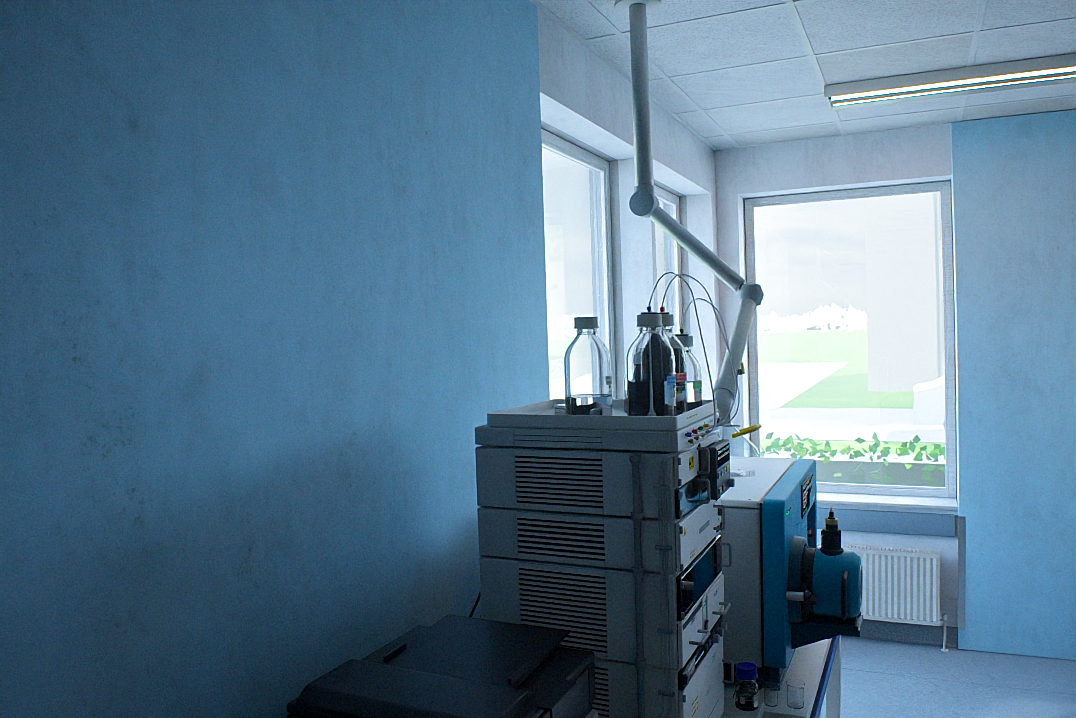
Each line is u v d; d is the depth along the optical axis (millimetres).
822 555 2115
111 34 1219
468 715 1219
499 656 1465
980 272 4283
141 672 1248
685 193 4780
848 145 4583
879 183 4590
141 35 1268
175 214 1329
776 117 4160
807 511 2458
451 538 2099
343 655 1697
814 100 3850
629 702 1655
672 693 1607
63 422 1143
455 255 2142
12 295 1078
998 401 4269
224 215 1426
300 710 1311
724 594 2115
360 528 1760
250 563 1466
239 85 1460
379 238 1841
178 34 1335
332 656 1665
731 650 2113
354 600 1735
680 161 4195
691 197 4857
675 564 1609
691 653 1668
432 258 2041
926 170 4412
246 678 1448
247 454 1467
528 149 2554
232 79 1444
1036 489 4204
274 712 1509
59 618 1127
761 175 4800
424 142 2015
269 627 1505
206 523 1377
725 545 2110
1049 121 4108
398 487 1891
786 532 2068
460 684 1330
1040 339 4171
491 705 1250
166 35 1313
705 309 4848
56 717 1116
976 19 2803
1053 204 4118
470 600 2180
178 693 1311
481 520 1789
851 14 2757
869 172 4541
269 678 1500
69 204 1156
